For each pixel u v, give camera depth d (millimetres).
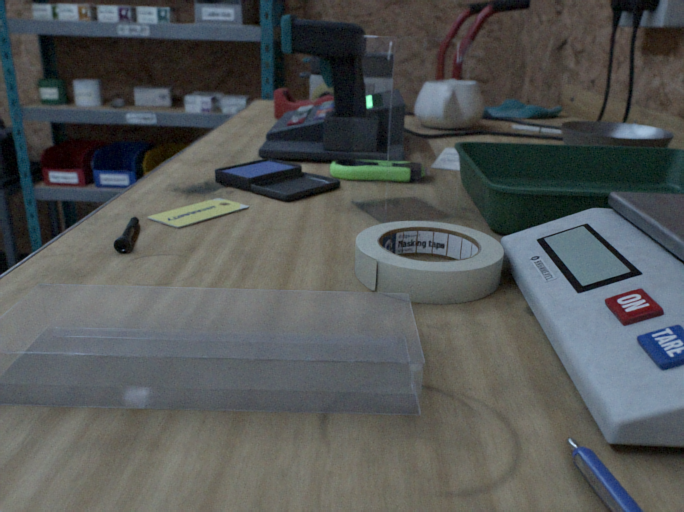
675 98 954
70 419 289
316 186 673
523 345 369
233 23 1961
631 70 974
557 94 1538
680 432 268
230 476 256
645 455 277
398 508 242
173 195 657
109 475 255
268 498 245
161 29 1951
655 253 391
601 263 397
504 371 341
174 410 298
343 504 243
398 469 263
